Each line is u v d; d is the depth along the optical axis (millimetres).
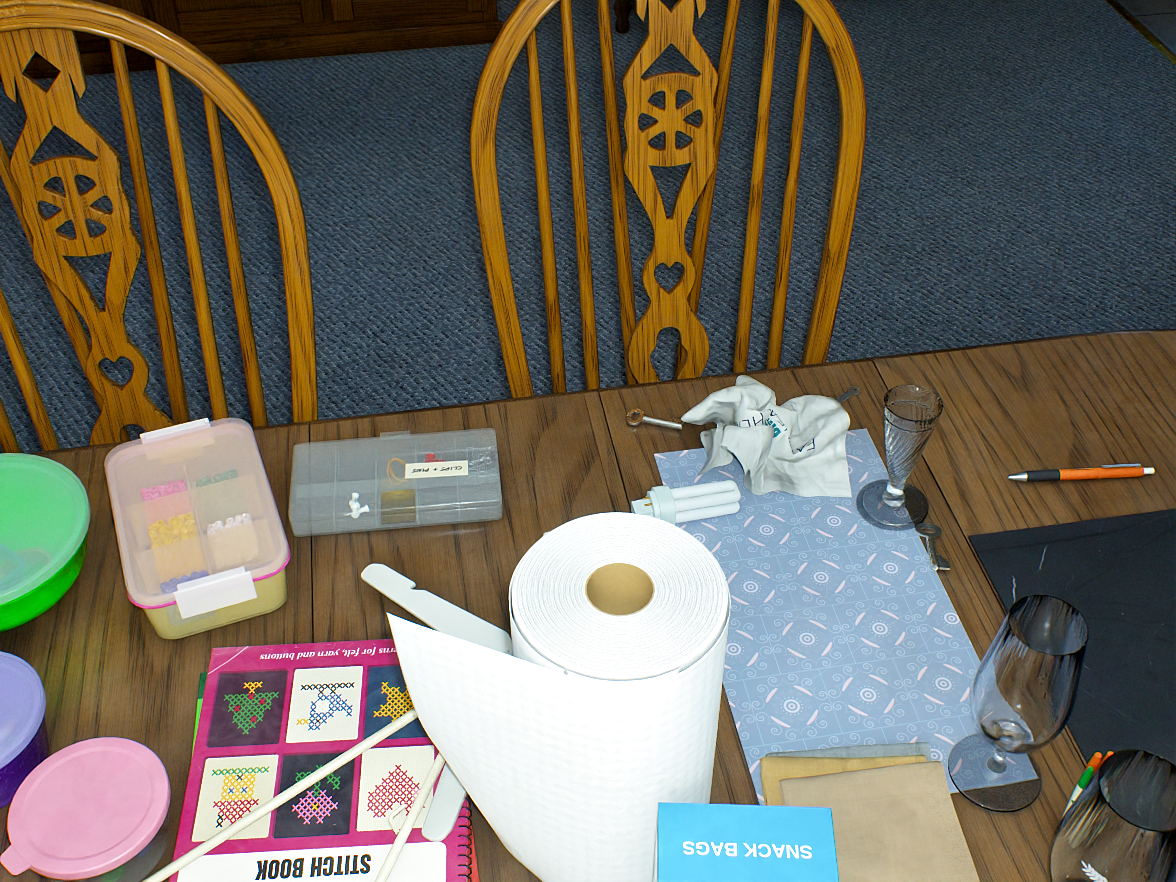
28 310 2749
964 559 1212
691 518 1236
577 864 913
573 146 1514
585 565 834
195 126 3320
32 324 2713
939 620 1157
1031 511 1257
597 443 1330
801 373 1412
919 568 1202
